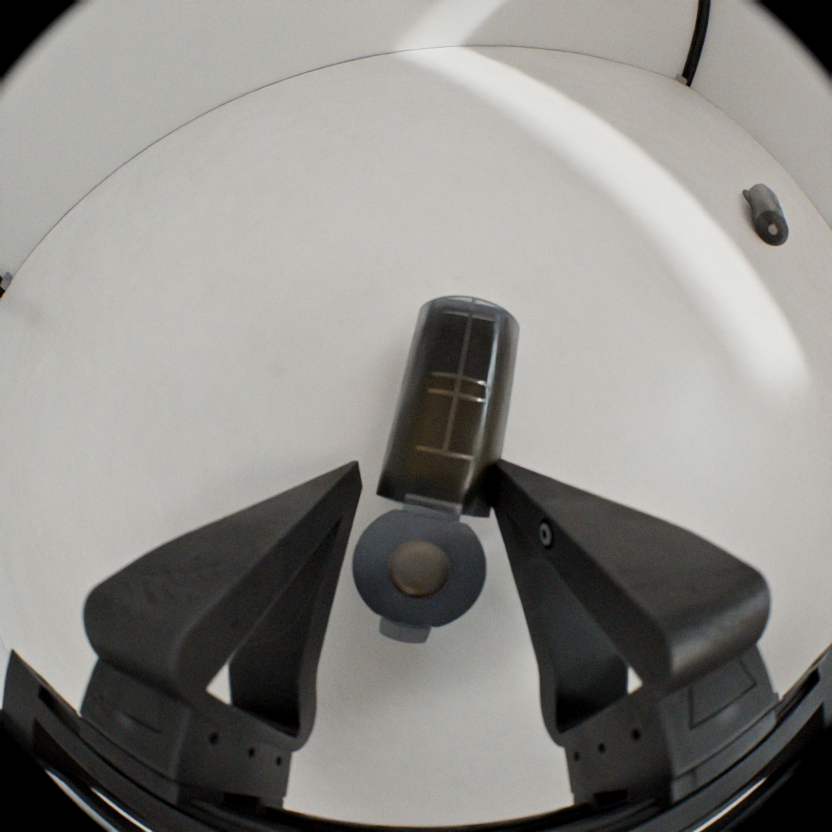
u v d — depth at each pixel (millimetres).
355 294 137
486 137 176
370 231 149
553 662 50
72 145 155
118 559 104
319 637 62
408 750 79
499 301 132
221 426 121
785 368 117
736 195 167
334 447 117
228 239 156
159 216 175
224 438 120
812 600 70
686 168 174
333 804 67
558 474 110
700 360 121
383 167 167
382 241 146
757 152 225
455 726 83
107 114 160
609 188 158
